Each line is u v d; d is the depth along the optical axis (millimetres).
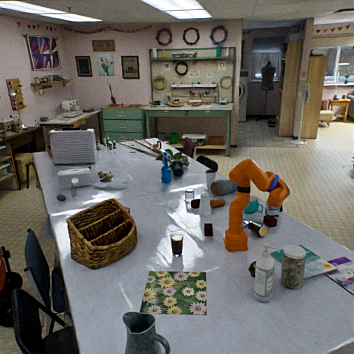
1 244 3532
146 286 1683
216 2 3875
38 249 2178
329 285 1678
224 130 6713
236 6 4297
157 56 6432
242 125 8807
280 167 5584
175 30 6257
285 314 1501
